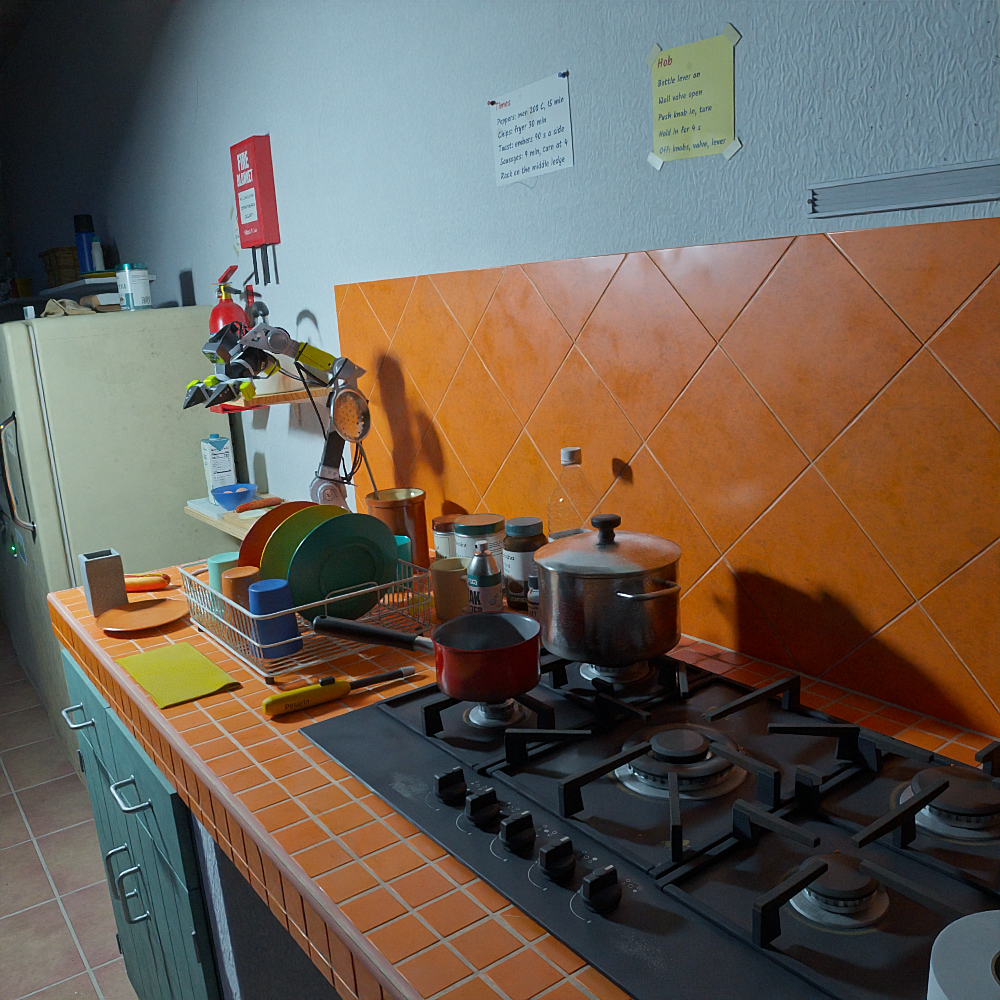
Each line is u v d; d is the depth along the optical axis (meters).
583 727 1.137
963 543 1.048
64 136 4.130
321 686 1.288
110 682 1.496
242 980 1.243
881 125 1.043
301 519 1.537
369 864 0.911
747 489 1.295
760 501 1.280
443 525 1.772
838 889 0.767
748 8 1.155
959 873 0.799
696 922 0.779
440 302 1.838
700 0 1.212
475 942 0.788
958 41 0.953
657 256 1.350
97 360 2.579
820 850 0.864
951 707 1.096
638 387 1.433
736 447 1.297
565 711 1.199
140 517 2.710
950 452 1.041
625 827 0.929
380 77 1.884
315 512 1.549
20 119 4.874
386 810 1.008
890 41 1.014
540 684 1.273
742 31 1.169
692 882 0.834
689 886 0.828
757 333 1.231
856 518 1.159
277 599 1.411
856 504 1.155
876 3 1.018
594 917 0.796
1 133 5.394
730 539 1.337
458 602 1.571
